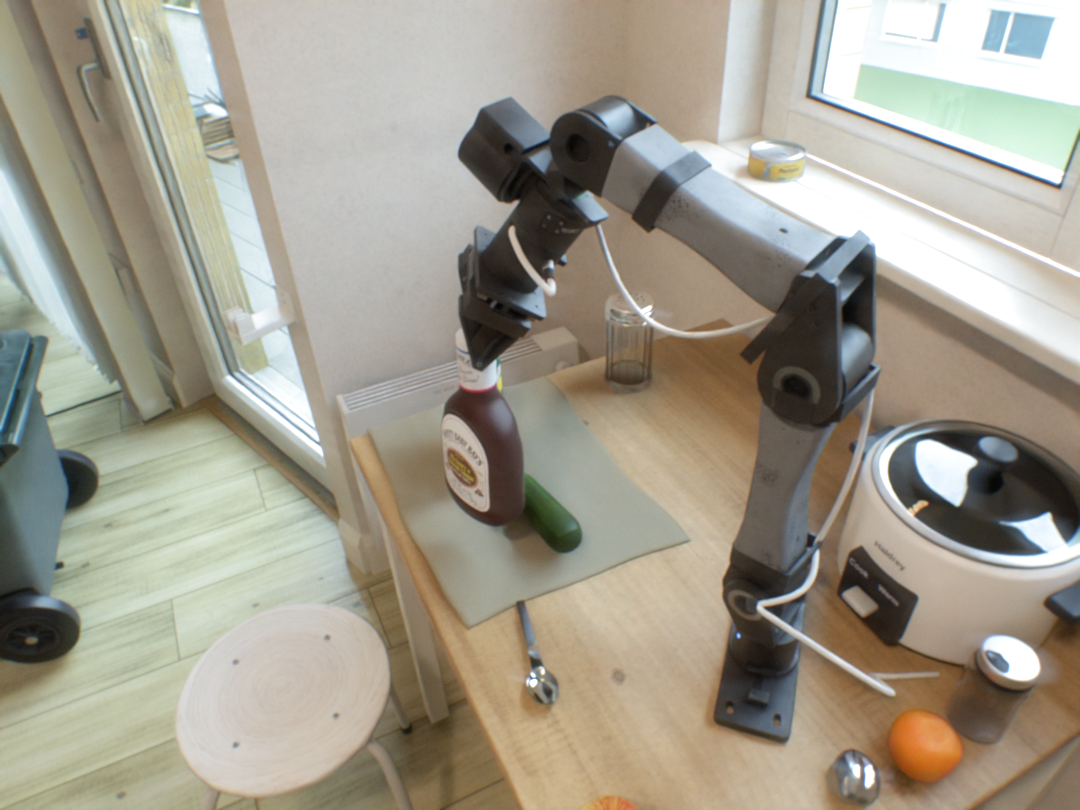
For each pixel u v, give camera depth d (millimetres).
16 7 1836
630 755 736
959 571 701
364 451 1114
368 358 1552
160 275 2220
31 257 2561
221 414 2406
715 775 717
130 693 1632
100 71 1893
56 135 1866
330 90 1243
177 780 1475
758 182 1141
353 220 1381
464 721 1556
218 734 1075
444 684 1625
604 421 1146
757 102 1271
